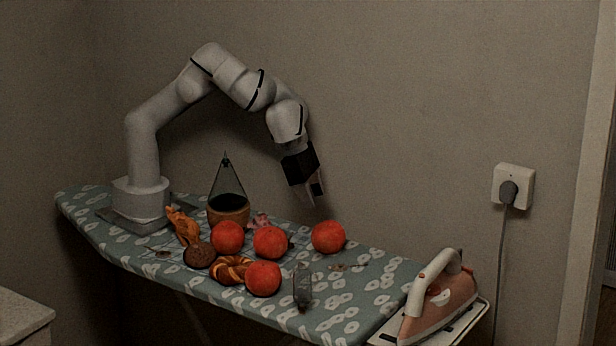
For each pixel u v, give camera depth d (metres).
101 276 2.968
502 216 2.134
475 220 2.178
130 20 2.581
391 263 2.235
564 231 2.058
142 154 2.354
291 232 2.372
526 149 2.041
